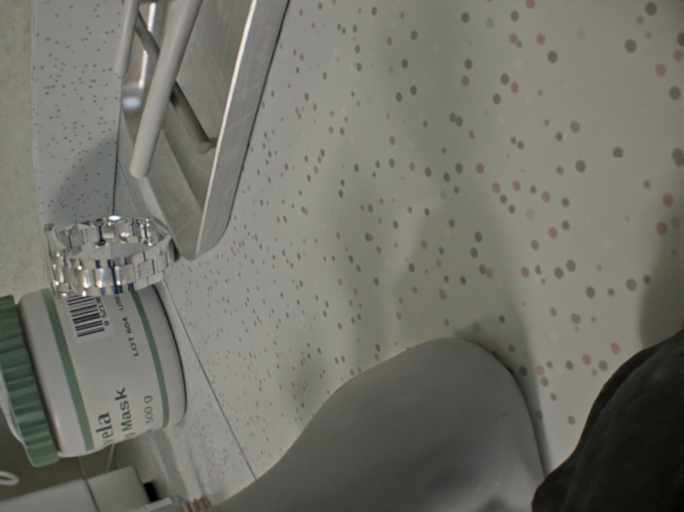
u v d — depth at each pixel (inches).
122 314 13.12
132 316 13.19
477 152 4.69
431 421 4.26
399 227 5.75
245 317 9.54
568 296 4.19
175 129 10.41
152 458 21.05
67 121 13.20
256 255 8.67
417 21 4.91
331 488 3.95
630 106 3.42
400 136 5.45
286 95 7.03
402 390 4.45
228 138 7.51
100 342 12.56
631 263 3.67
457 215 5.04
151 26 10.33
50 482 33.56
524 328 4.63
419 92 5.10
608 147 3.65
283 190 7.57
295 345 8.21
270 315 8.70
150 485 23.15
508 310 4.75
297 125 6.96
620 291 3.79
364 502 3.91
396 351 6.21
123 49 9.10
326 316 7.31
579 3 3.53
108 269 10.48
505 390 4.56
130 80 11.20
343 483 3.97
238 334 9.98
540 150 4.15
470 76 4.56
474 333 5.15
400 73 5.25
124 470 22.24
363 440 4.18
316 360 7.78
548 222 4.23
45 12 10.56
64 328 12.36
